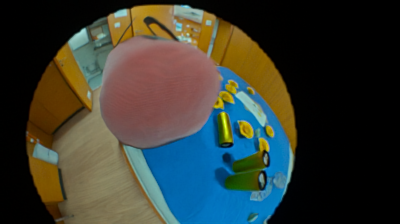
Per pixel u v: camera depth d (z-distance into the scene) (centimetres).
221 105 30.7
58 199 39.1
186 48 6.0
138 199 68.6
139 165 25.4
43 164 39.1
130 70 6.2
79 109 113.7
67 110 92.5
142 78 7.0
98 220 52.5
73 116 113.3
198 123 19.4
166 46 5.5
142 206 65.6
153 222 58.3
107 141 93.2
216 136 28.5
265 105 44.9
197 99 11.7
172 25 80.4
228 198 19.0
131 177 77.6
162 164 24.5
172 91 9.1
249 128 25.2
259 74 41.0
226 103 37.0
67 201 53.6
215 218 16.5
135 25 62.2
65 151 84.6
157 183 22.3
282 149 24.5
